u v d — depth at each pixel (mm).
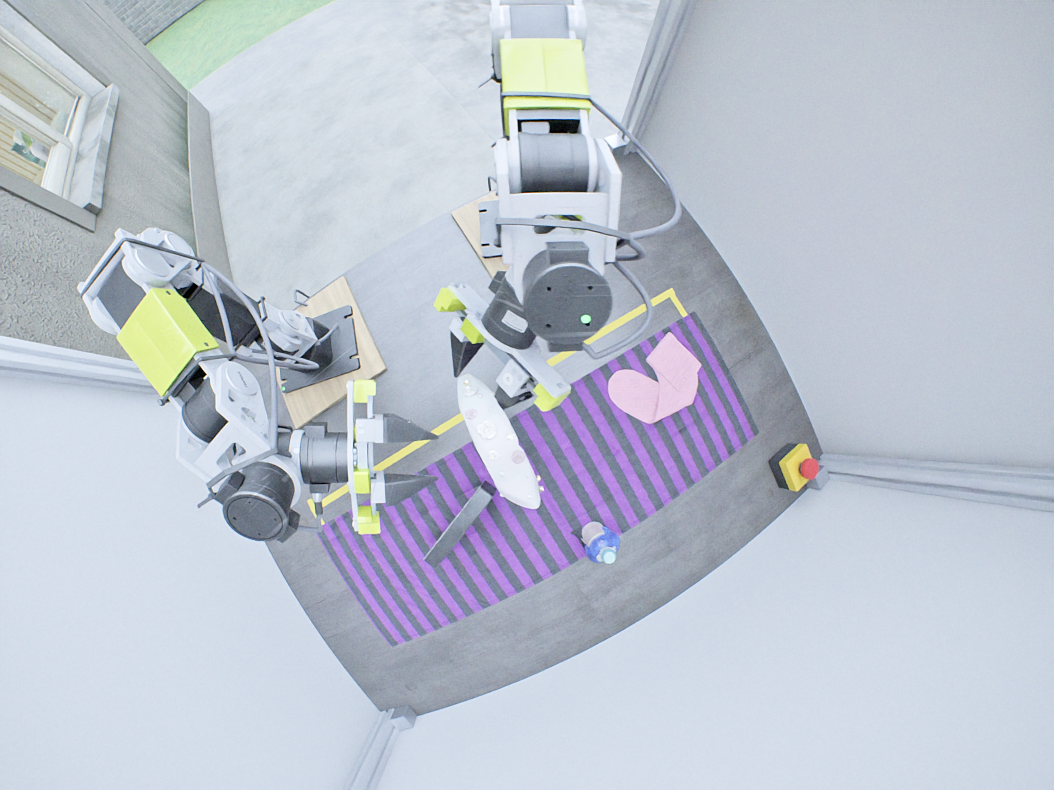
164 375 197
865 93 179
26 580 125
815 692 207
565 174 194
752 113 320
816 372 481
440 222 576
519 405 548
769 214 410
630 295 564
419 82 1622
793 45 206
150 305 178
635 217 578
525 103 184
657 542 529
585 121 190
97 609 184
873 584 263
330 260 1505
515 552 527
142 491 320
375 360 544
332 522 530
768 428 545
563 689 436
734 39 258
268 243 1520
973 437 225
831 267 356
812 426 545
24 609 111
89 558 203
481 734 397
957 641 134
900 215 224
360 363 543
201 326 224
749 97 306
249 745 245
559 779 268
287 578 520
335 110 1608
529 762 311
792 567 395
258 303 368
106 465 276
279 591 487
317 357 490
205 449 210
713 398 549
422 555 526
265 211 1540
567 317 201
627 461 540
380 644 511
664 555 527
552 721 374
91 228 604
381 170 1552
